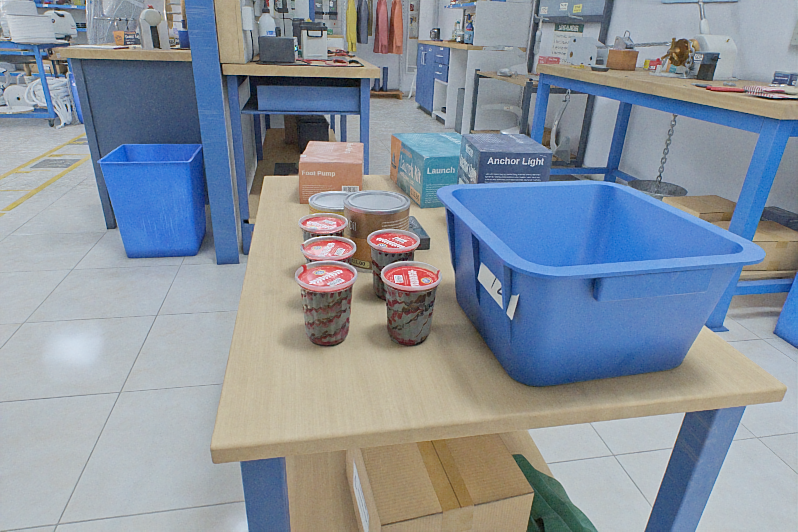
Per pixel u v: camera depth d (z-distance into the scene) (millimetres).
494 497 742
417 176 1053
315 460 1048
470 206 674
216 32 2023
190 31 1924
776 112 1630
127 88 2422
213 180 2169
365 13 7329
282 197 1084
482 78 5036
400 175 1166
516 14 4844
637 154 3434
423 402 504
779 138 1669
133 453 1303
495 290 525
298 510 938
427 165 1016
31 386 1522
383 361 564
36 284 2097
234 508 1167
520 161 803
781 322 1923
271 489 500
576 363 521
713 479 627
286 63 2164
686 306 513
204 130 2079
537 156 802
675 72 2624
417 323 577
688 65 2455
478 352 586
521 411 498
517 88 5143
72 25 5623
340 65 2200
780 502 1240
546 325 482
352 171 1024
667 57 2544
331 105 2273
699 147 2898
